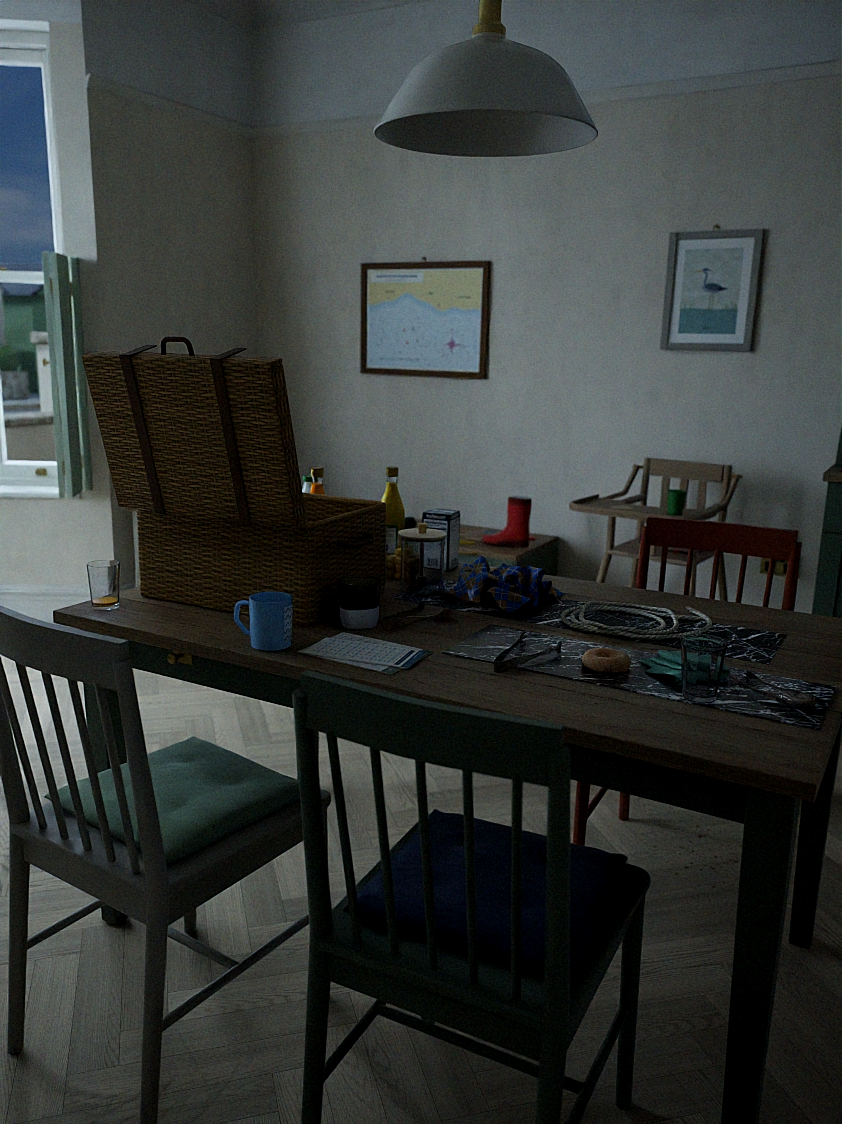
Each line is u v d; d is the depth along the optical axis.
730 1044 1.478
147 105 4.169
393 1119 1.669
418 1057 1.810
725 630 1.969
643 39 3.796
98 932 2.162
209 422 1.819
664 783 1.468
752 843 1.394
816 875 2.118
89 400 4.166
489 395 4.403
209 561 2.007
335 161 4.571
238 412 1.776
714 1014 1.947
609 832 2.645
